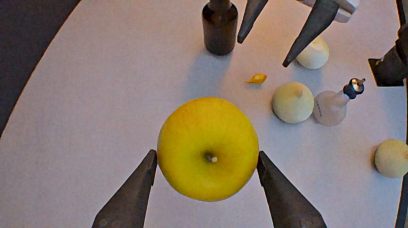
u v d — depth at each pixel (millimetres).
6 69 422
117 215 98
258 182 395
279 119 430
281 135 419
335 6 163
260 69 466
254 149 139
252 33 497
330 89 444
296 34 492
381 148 355
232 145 132
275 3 526
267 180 138
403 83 435
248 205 383
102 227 91
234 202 386
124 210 102
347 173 387
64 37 535
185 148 131
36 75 502
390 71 402
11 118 467
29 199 400
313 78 454
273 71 463
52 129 449
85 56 506
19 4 393
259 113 436
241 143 133
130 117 447
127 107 455
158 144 146
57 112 462
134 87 468
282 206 112
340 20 186
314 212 103
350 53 471
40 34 489
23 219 386
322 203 374
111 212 99
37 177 416
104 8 557
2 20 367
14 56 433
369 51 471
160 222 381
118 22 534
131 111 451
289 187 122
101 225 91
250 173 142
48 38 520
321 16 164
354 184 379
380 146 361
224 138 131
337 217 363
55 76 495
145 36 511
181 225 378
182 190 138
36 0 434
